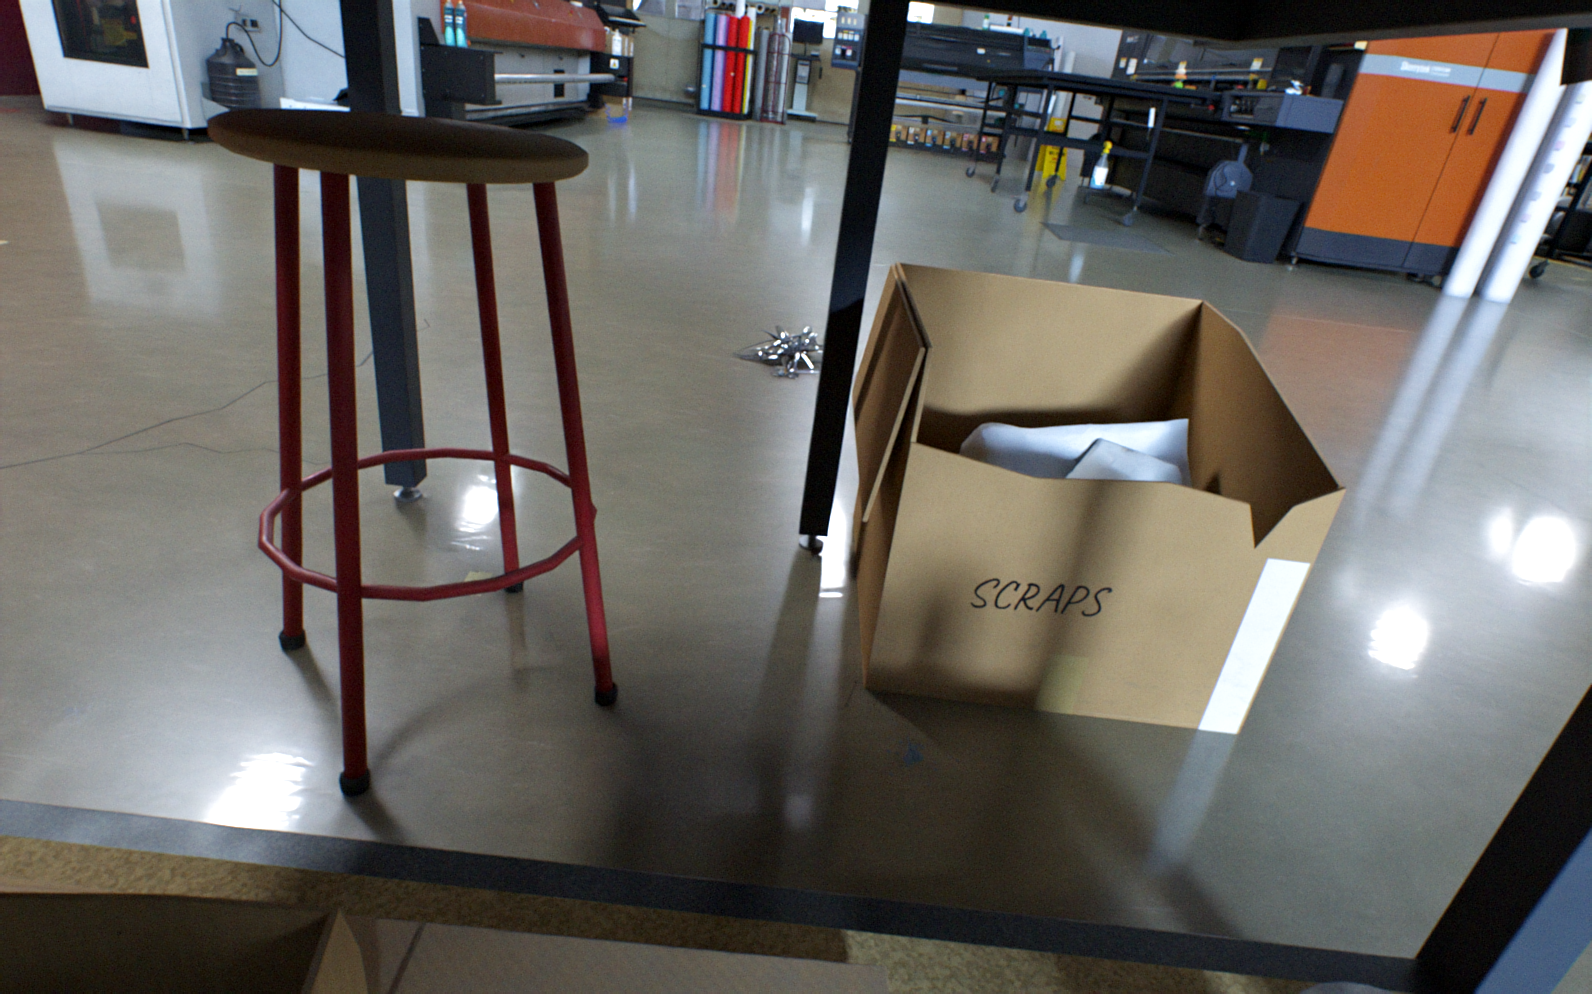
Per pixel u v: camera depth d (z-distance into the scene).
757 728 1.056
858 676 1.171
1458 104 4.800
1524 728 1.242
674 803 0.935
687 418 1.939
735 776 0.980
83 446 1.497
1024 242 4.990
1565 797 0.549
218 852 0.609
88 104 4.525
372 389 1.877
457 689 1.056
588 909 0.580
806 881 0.864
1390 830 1.024
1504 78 4.737
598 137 7.712
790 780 0.985
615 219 4.098
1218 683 1.121
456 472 1.572
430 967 0.501
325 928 0.366
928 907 0.636
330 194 0.708
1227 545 1.035
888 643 1.114
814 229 4.523
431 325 2.325
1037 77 5.981
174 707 0.976
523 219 3.831
